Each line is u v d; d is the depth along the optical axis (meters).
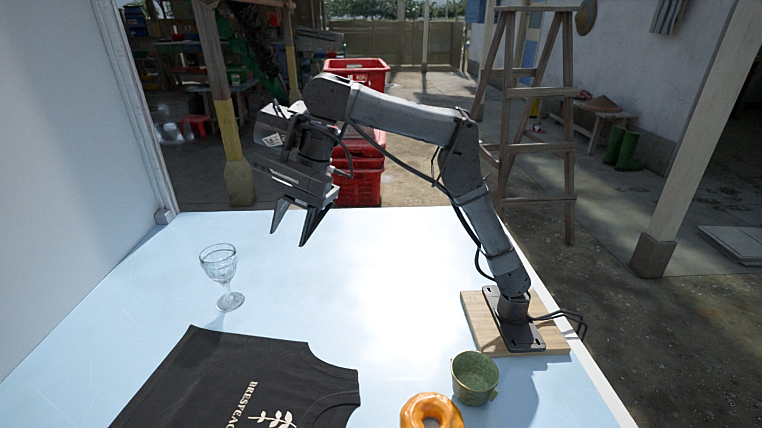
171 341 0.745
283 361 0.697
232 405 0.618
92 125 0.896
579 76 4.498
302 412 0.608
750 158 3.718
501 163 2.171
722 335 1.665
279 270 0.951
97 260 0.902
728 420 1.317
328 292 0.876
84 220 0.864
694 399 1.388
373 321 0.794
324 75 0.559
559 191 3.018
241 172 2.640
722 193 2.989
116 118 0.983
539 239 2.374
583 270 2.087
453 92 6.836
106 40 0.940
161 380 0.660
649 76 3.406
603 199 2.889
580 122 4.484
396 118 0.561
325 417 0.602
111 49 0.950
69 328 0.775
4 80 0.680
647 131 3.445
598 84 4.142
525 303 0.728
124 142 1.013
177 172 3.369
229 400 0.626
